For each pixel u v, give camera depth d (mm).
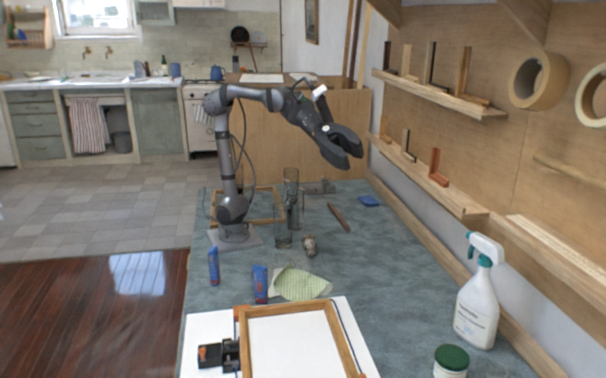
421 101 1532
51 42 4771
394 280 1319
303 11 3680
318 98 1105
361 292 1259
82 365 2147
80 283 2792
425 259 1436
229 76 2189
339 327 1079
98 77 5001
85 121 4704
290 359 1006
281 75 2240
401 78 1512
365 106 2038
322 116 1143
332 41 2784
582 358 908
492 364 1011
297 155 2060
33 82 4591
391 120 1819
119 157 4939
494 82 1116
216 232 1557
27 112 4558
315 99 1093
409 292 1264
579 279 744
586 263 802
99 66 5050
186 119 4895
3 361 2157
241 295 1239
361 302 1216
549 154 941
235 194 1463
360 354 1024
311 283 1269
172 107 4836
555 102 845
